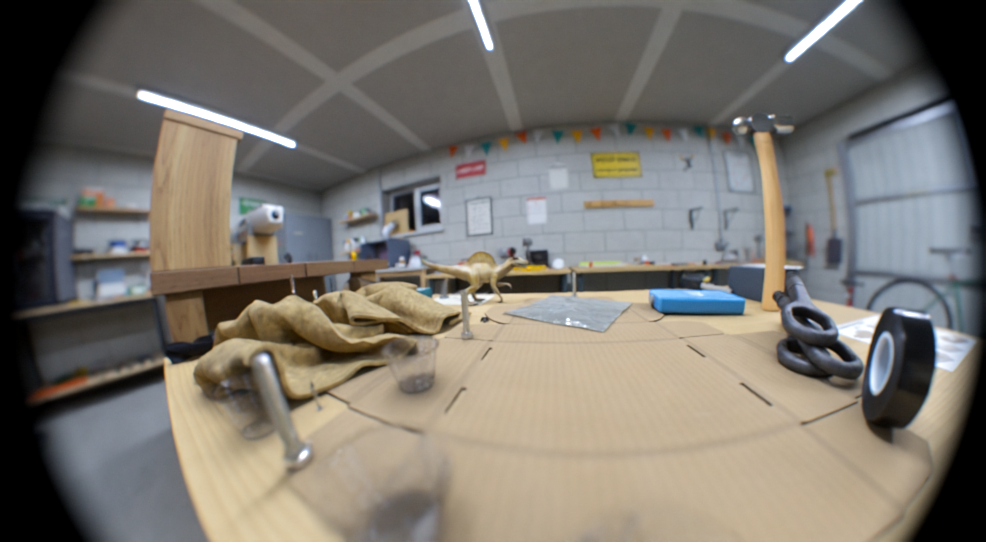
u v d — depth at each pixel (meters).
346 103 1.323
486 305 0.494
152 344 0.757
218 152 0.208
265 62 0.658
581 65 1.163
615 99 1.500
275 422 0.067
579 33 0.886
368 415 0.123
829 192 0.817
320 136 1.649
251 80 0.720
